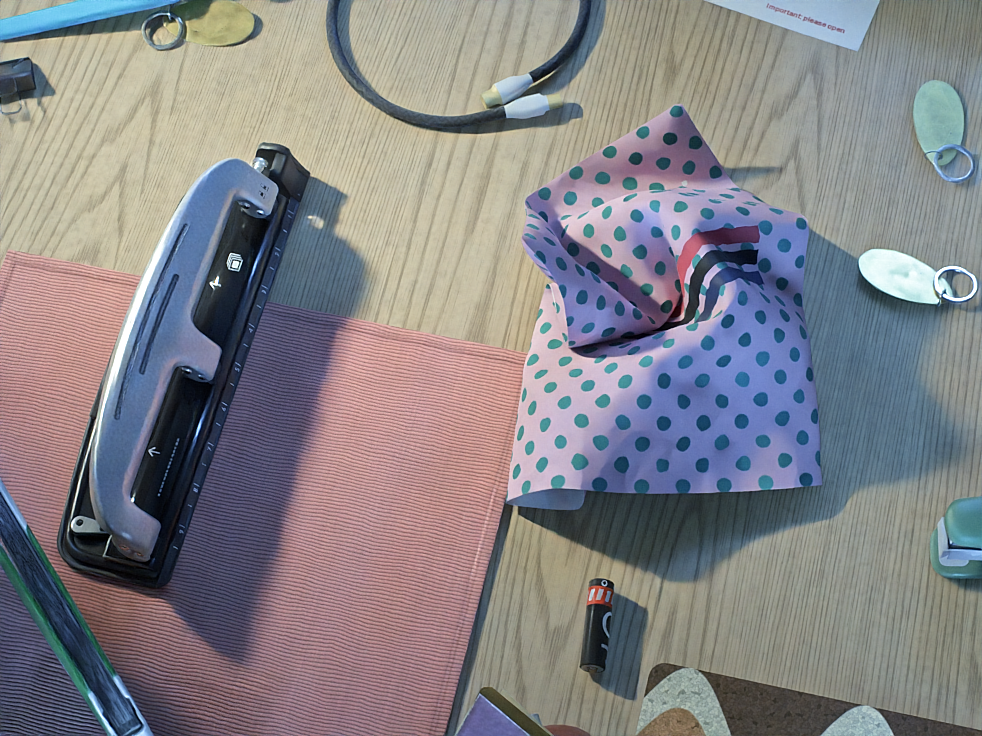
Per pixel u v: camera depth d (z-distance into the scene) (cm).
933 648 132.5
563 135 147.4
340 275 143.9
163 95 149.7
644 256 139.9
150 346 134.9
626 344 137.6
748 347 135.0
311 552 136.0
